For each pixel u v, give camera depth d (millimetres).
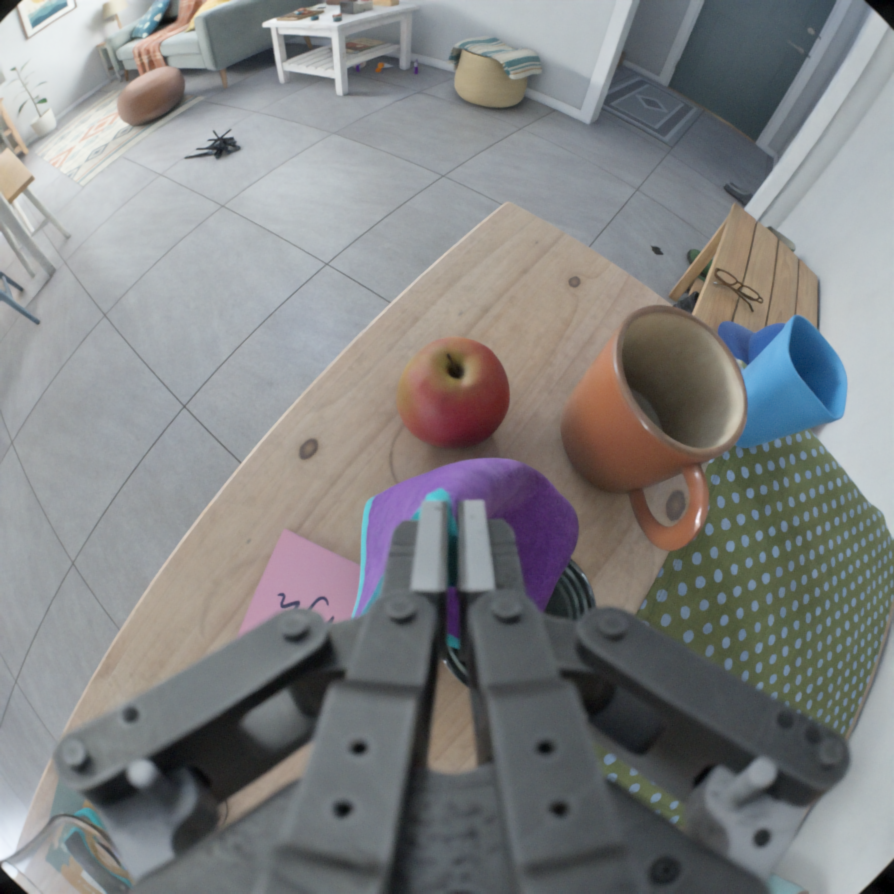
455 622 195
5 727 589
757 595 239
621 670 56
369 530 210
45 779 141
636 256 1314
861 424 466
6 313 1092
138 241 1215
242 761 52
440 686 215
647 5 1519
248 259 1193
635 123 1709
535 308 298
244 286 1157
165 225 1243
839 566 248
